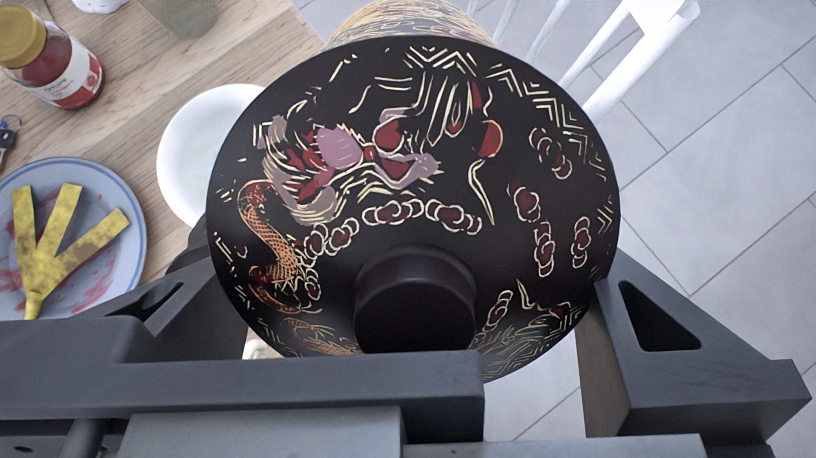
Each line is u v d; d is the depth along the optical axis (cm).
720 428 10.1
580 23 139.1
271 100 9.4
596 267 11.1
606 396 10.8
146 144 57.2
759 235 128.3
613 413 10.4
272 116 9.5
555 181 9.8
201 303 11.0
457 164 9.0
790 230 128.3
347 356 7.7
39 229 55.5
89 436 7.8
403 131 9.0
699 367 9.7
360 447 7.1
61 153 57.4
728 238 128.4
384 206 9.0
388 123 9.0
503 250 9.5
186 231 55.5
